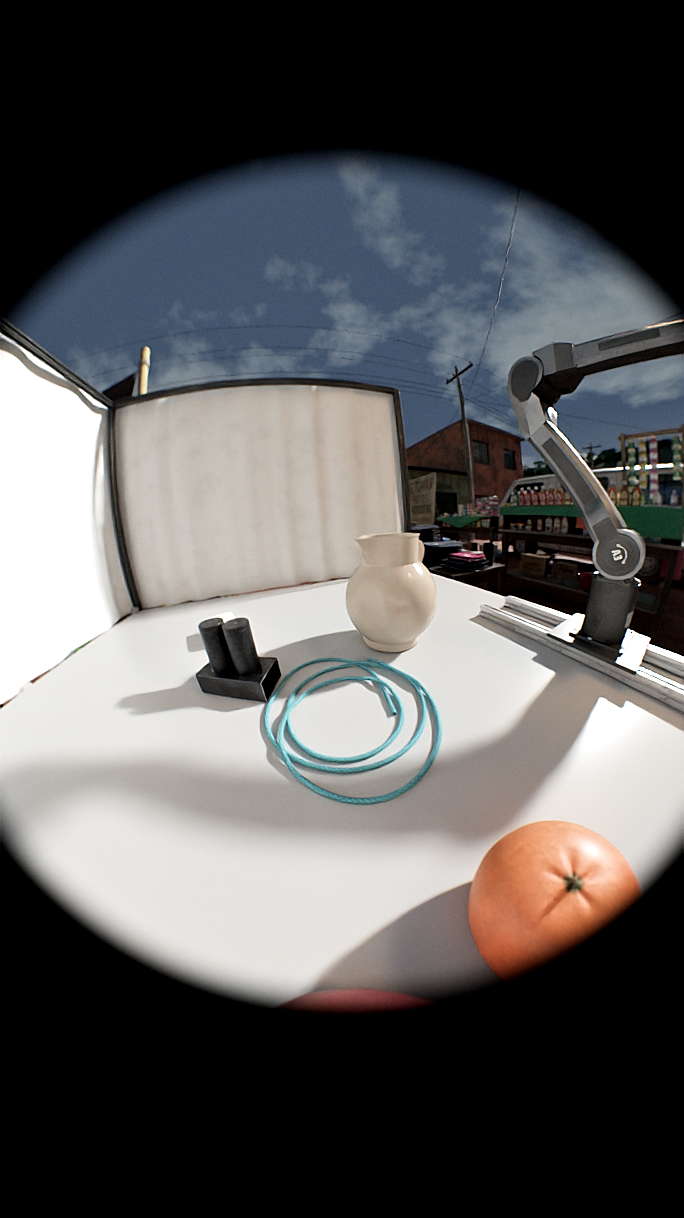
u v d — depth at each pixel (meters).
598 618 0.191
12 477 0.161
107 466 0.439
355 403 0.650
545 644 0.255
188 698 0.222
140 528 0.539
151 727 0.170
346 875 0.070
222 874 0.064
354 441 0.679
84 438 0.336
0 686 0.123
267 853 0.081
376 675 0.256
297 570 0.730
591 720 0.125
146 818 0.084
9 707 0.120
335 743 0.171
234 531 0.639
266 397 0.570
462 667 0.252
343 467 0.686
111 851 0.053
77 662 0.265
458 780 0.120
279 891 0.060
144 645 0.350
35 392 0.162
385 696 0.221
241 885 0.060
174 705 0.208
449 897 0.051
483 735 0.153
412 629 0.276
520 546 4.163
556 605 1.794
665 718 0.083
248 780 0.132
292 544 0.702
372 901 0.055
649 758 0.067
